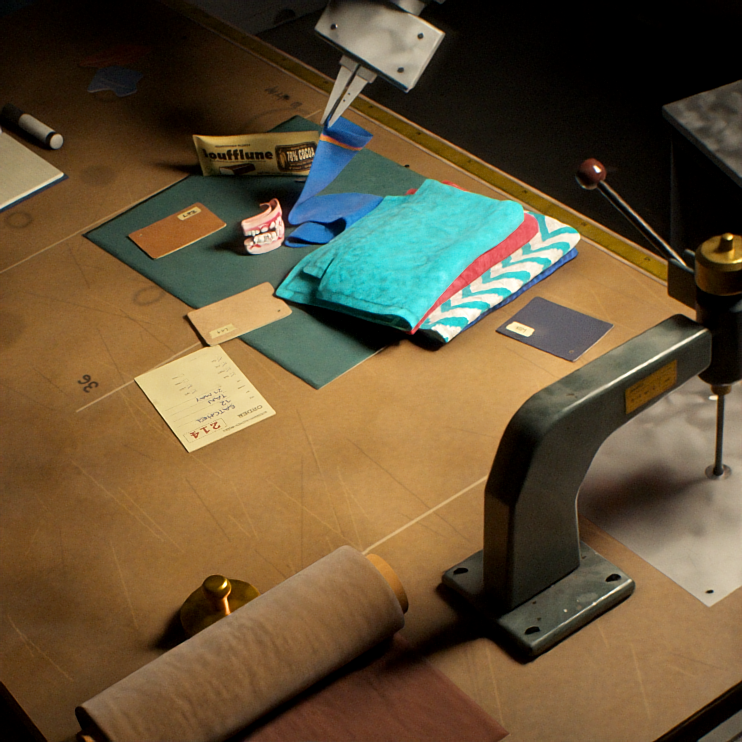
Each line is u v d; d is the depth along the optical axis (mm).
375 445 1581
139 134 2110
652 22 3494
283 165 1944
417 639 1389
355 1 1740
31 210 2023
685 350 1308
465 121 3637
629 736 1274
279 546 1504
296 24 4129
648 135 3457
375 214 1835
